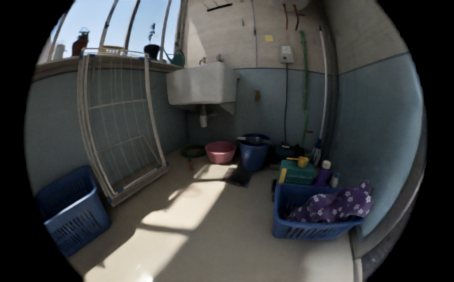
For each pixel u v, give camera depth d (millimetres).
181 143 1467
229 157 1082
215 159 1065
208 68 755
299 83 904
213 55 1140
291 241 355
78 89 269
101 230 249
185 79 854
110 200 417
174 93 940
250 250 351
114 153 677
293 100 973
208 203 636
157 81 988
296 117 1004
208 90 811
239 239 411
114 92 615
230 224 497
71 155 321
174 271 230
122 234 311
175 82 901
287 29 764
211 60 1166
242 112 1206
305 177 523
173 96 955
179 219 505
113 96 615
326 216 279
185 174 914
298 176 538
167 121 1208
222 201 655
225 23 964
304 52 757
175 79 891
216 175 918
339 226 223
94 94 461
